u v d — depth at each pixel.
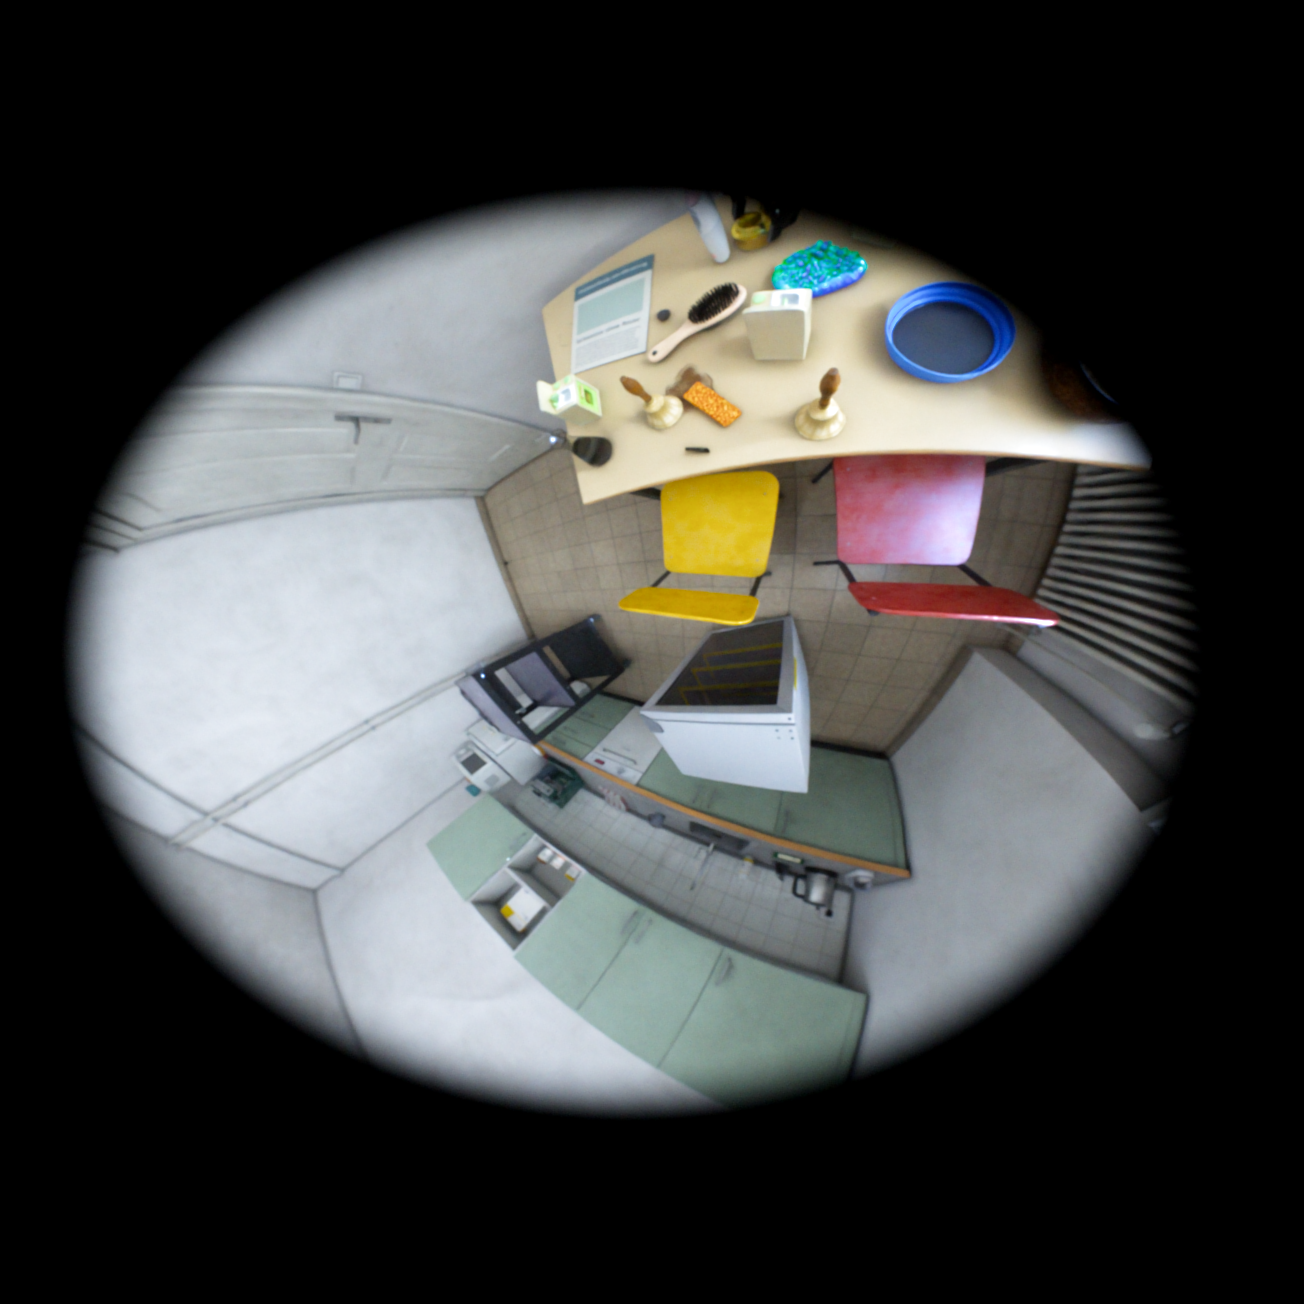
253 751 0.687
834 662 1.098
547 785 1.503
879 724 1.107
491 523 1.851
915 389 0.141
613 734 1.739
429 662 1.676
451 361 0.352
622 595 1.592
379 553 1.229
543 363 0.462
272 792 0.731
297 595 0.881
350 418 0.407
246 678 0.688
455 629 1.822
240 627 0.648
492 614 2.088
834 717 1.255
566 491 1.317
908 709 0.970
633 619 1.665
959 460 0.258
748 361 0.221
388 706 1.431
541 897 0.862
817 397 0.219
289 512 0.719
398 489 1.111
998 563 0.482
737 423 0.305
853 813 0.859
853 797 0.937
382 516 1.168
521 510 1.592
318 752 0.988
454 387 0.469
